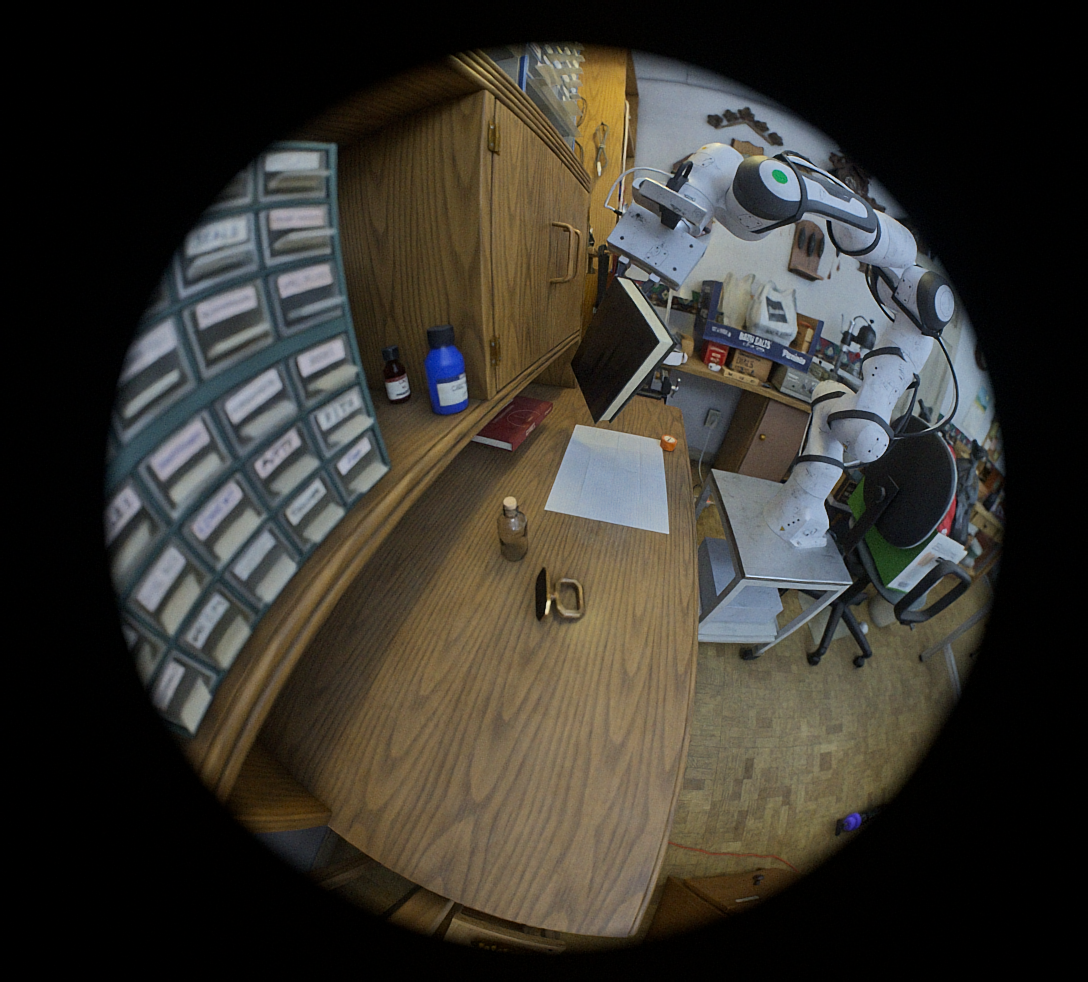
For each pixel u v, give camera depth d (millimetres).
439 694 263
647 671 294
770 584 539
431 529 437
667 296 1246
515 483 525
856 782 376
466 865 127
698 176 230
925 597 480
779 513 605
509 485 521
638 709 261
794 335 915
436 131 134
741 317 1060
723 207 259
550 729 246
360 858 222
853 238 177
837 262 732
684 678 285
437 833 150
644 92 468
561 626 336
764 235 266
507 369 382
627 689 279
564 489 518
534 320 421
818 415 476
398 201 198
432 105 108
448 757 214
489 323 301
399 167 166
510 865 133
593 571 397
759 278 999
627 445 636
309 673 246
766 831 382
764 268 953
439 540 422
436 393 307
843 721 592
